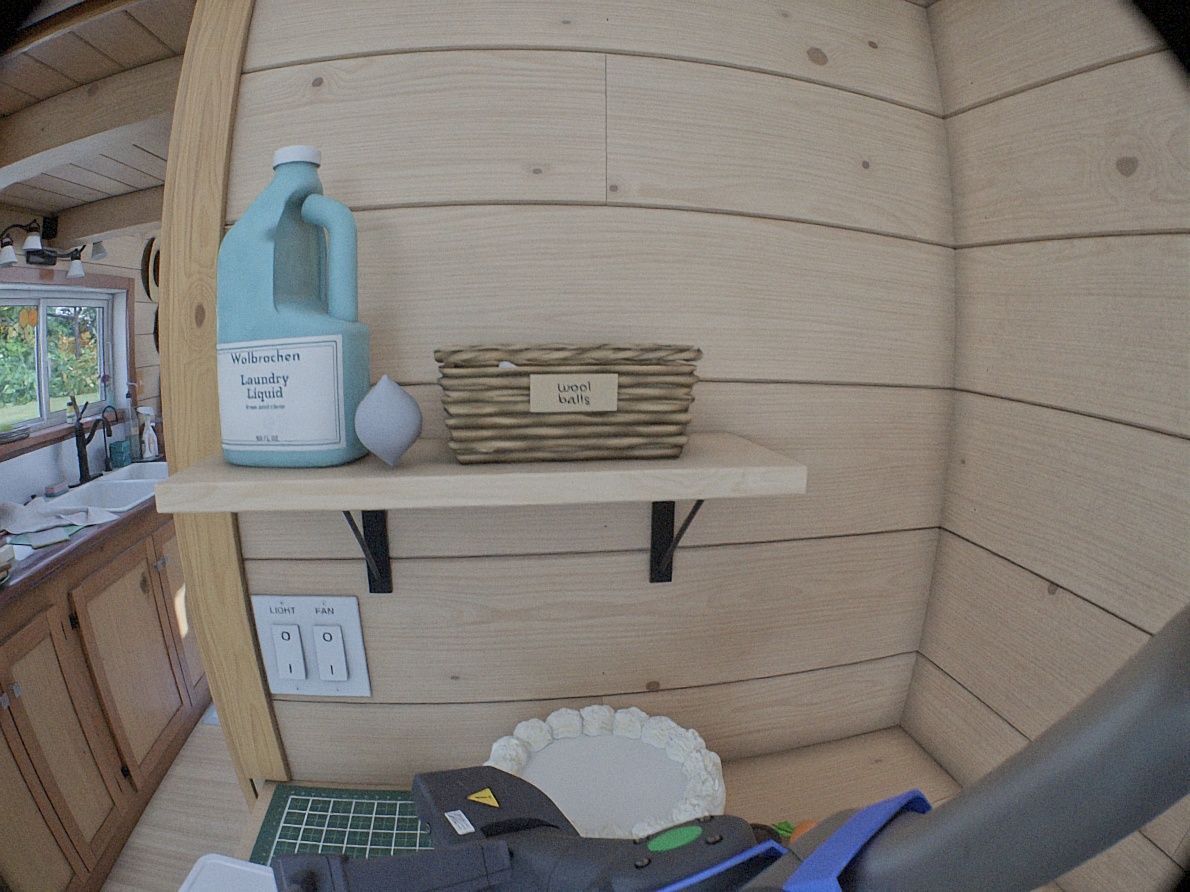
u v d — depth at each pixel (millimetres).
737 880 206
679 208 577
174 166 485
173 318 510
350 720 633
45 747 1054
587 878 247
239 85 481
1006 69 461
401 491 421
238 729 603
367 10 485
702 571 653
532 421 453
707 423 622
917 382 648
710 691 687
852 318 621
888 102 579
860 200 597
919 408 655
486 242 557
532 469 445
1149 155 317
